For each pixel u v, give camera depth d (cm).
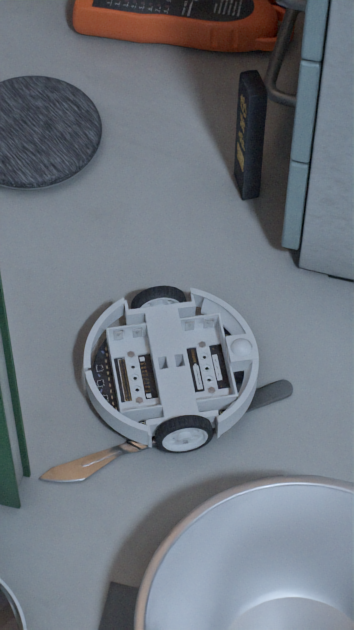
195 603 80.3
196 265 94.5
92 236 95.6
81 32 104.2
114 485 86.3
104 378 88.9
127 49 104.1
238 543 81.1
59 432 88.1
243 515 80.2
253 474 86.7
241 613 81.8
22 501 85.8
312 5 76.0
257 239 95.5
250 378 87.0
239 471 86.8
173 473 86.7
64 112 99.5
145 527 84.9
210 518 78.9
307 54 78.9
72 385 89.8
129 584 83.1
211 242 95.4
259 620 81.4
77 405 89.1
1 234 95.7
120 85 102.3
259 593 82.1
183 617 79.7
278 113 101.1
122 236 95.6
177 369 87.7
